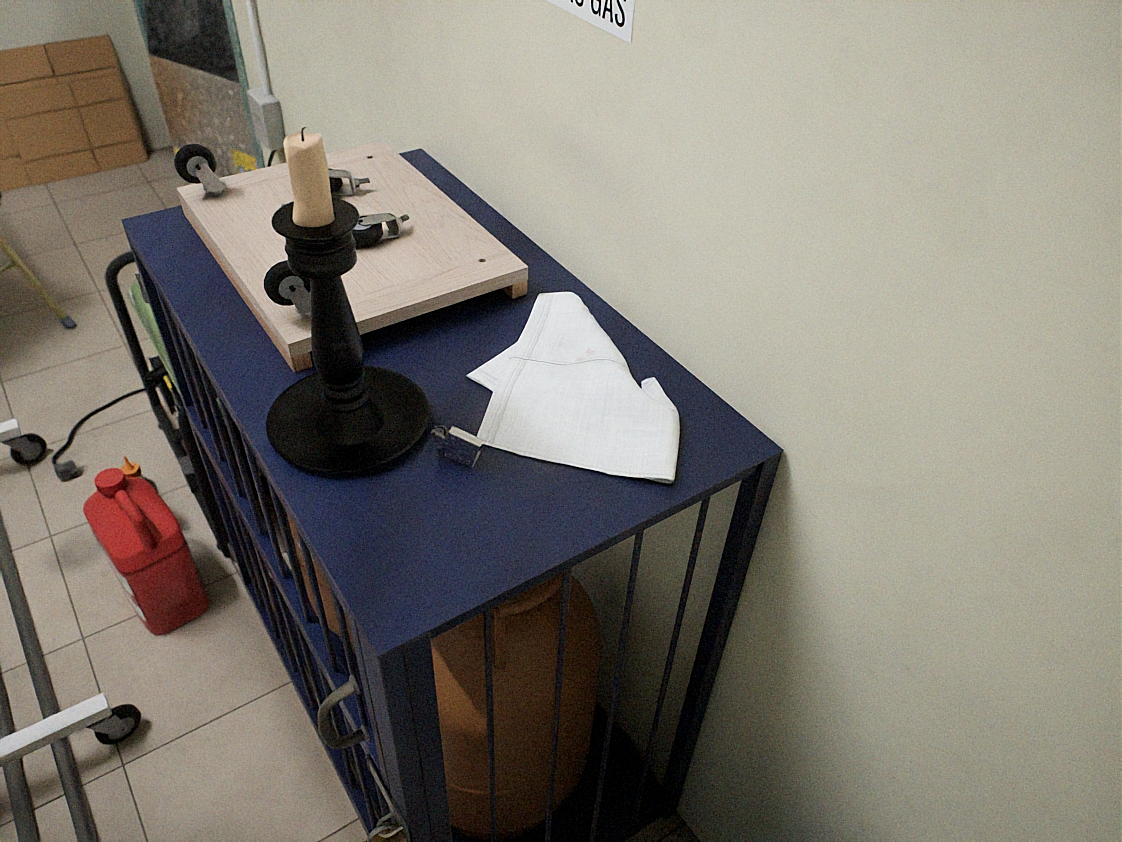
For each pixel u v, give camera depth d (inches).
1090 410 23.58
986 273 24.72
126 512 59.46
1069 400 23.99
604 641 57.56
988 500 27.48
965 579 29.44
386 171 47.67
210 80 103.96
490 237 42.93
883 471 30.84
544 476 33.14
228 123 106.72
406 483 32.60
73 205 112.56
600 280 42.02
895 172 26.04
